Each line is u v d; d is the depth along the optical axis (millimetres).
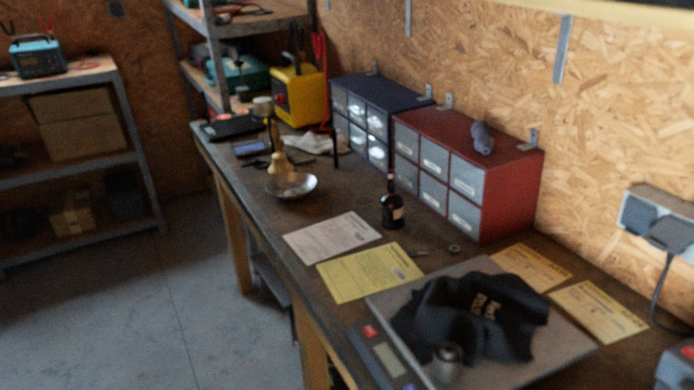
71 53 2648
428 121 1344
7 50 2526
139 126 2951
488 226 1173
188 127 3082
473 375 822
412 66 1545
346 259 1179
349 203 1404
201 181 3272
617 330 950
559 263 1128
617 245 1050
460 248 1194
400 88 1596
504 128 1252
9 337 2252
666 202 891
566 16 1005
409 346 878
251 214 1379
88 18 2617
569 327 903
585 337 881
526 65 1134
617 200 1020
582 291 1045
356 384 910
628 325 960
